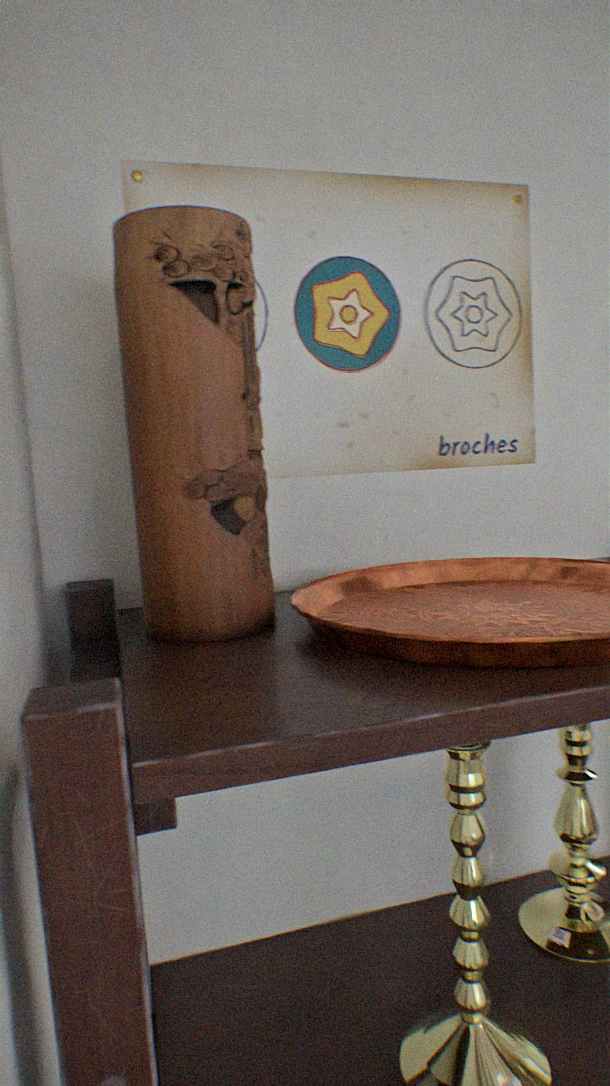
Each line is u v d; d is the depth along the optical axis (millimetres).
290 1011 640
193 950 727
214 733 340
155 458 509
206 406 500
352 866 768
